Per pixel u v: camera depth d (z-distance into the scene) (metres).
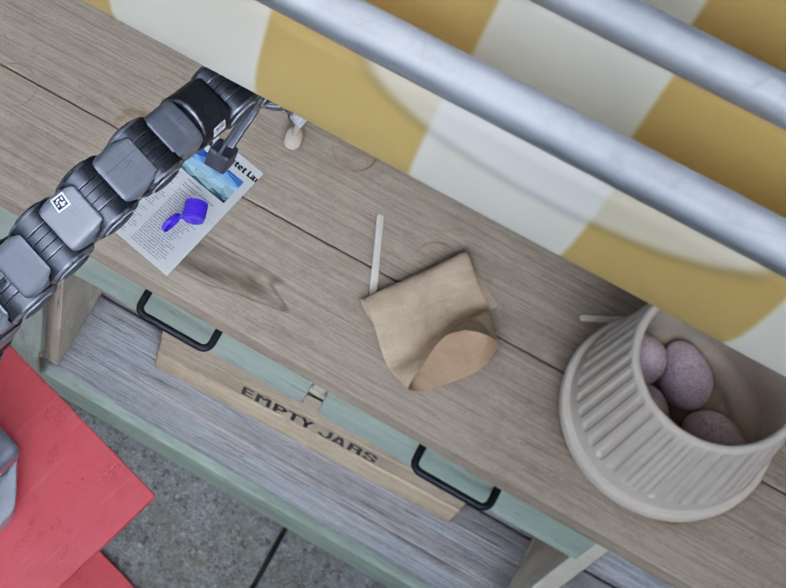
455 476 2.354
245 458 2.926
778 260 0.903
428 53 0.939
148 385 2.971
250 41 1.029
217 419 2.950
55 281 1.692
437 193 2.315
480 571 2.860
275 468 2.920
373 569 2.903
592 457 2.115
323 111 1.058
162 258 2.277
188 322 2.421
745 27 1.024
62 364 2.983
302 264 2.277
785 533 2.153
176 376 2.968
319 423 2.814
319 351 2.233
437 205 2.309
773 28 1.013
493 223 2.300
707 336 2.177
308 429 2.860
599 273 1.056
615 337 2.076
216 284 2.265
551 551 2.619
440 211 2.306
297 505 2.899
